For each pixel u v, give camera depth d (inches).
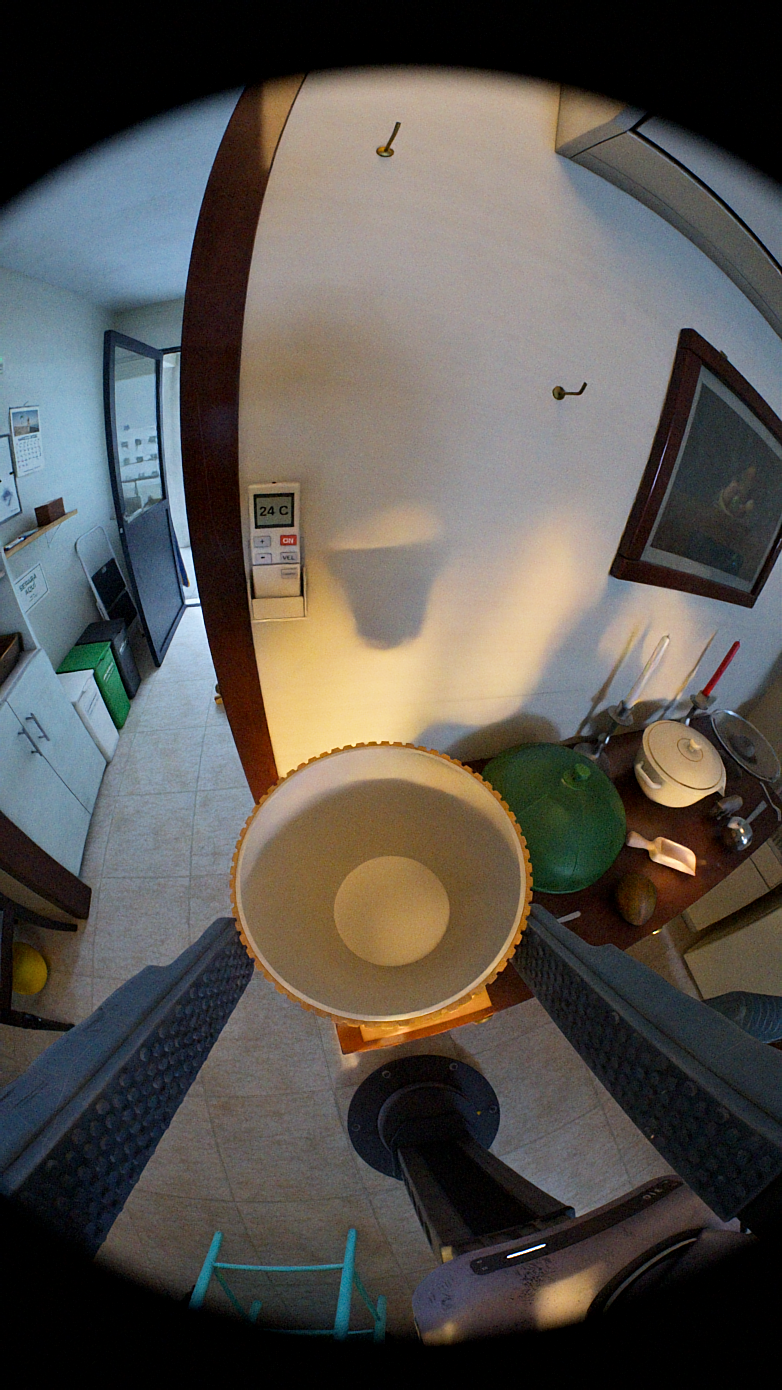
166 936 39.23
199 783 59.98
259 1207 12.43
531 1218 5.93
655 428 13.46
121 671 66.70
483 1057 33.24
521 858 4.43
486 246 6.59
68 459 45.85
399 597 17.81
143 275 26.15
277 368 9.29
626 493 16.18
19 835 27.26
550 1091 28.78
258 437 11.00
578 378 11.40
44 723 37.24
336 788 6.00
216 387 8.87
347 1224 12.42
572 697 27.65
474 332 9.60
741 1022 18.89
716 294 6.69
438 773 5.63
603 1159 18.63
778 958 25.25
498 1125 24.53
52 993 26.03
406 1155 18.29
